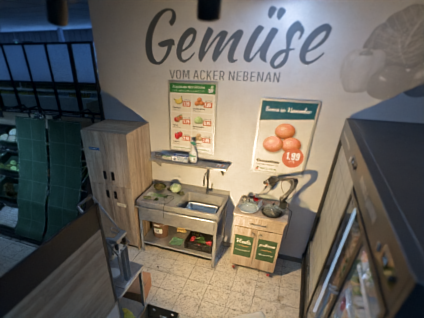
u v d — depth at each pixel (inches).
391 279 43.91
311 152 128.39
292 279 150.36
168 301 139.19
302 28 106.28
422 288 37.65
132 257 167.59
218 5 47.00
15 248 176.18
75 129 147.18
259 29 111.48
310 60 110.58
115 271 110.03
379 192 59.43
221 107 133.06
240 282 149.23
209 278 152.11
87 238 75.89
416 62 99.29
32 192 168.13
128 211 158.24
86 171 165.37
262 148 135.55
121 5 125.86
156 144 156.71
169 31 124.13
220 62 123.06
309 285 122.06
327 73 110.70
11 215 185.35
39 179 165.20
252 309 134.21
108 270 89.75
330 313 75.34
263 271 155.94
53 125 151.45
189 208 158.71
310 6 102.19
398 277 42.50
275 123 127.40
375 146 84.53
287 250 160.63
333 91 113.06
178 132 147.61
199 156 150.75
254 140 135.37
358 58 104.71
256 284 147.82
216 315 131.68
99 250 82.57
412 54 98.60
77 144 149.41
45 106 249.25
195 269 158.20
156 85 139.18
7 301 55.16
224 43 118.65
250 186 148.71
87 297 81.56
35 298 62.16
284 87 118.87
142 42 130.87
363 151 81.19
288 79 116.78
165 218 151.53
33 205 168.75
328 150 125.23
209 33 118.72
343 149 105.93
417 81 101.83
